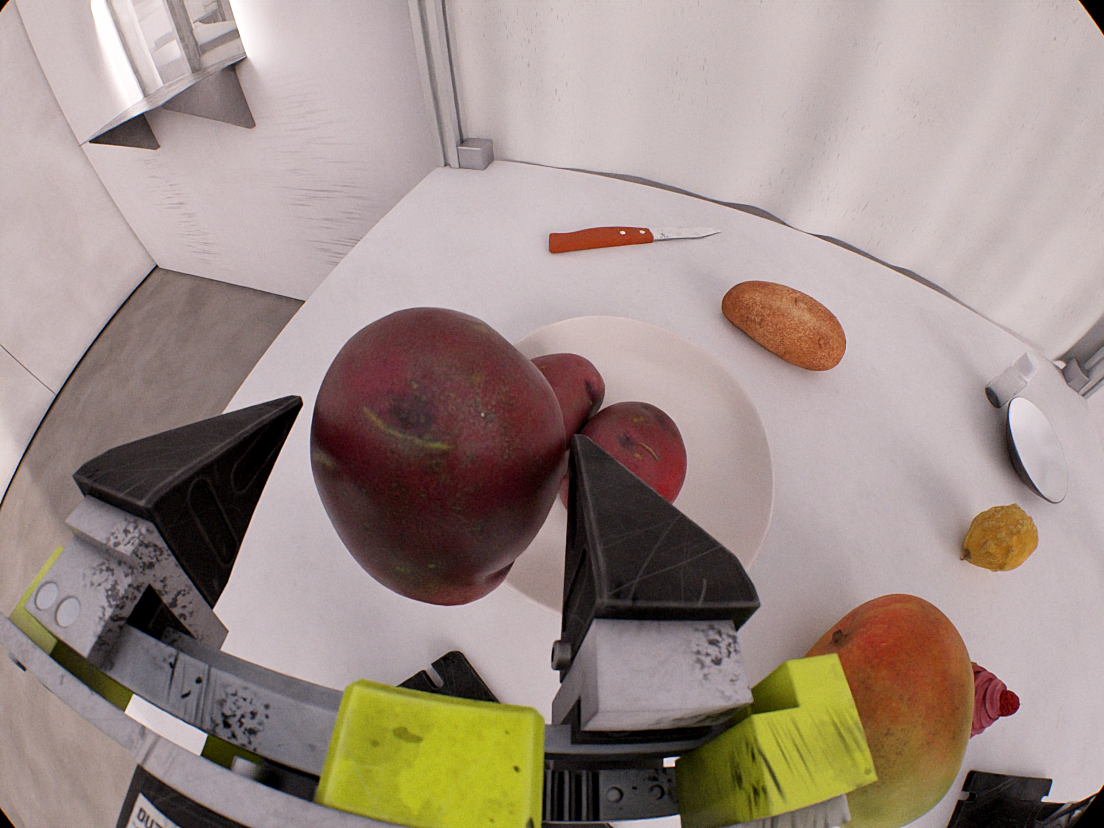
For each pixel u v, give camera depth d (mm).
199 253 1469
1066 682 151
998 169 266
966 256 378
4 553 844
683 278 419
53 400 1289
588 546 68
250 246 1295
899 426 323
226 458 75
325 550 280
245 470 83
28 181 795
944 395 340
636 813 51
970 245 364
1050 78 135
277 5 504
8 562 828
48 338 1192
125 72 668
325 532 287
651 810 52
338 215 1030
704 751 51
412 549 93
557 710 70
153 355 1394
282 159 894
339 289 423
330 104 720
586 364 274
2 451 979
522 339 325
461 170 549
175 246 1491
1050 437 276
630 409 251
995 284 369
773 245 456
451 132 501
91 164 1109
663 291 408
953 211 348
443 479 85
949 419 325
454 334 90
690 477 299
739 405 303
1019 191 262
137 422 1214
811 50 298
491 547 97
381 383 84
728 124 411
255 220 1154
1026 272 320
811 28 277
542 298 404
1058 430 307
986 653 201
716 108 402
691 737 54
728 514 275
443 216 485
